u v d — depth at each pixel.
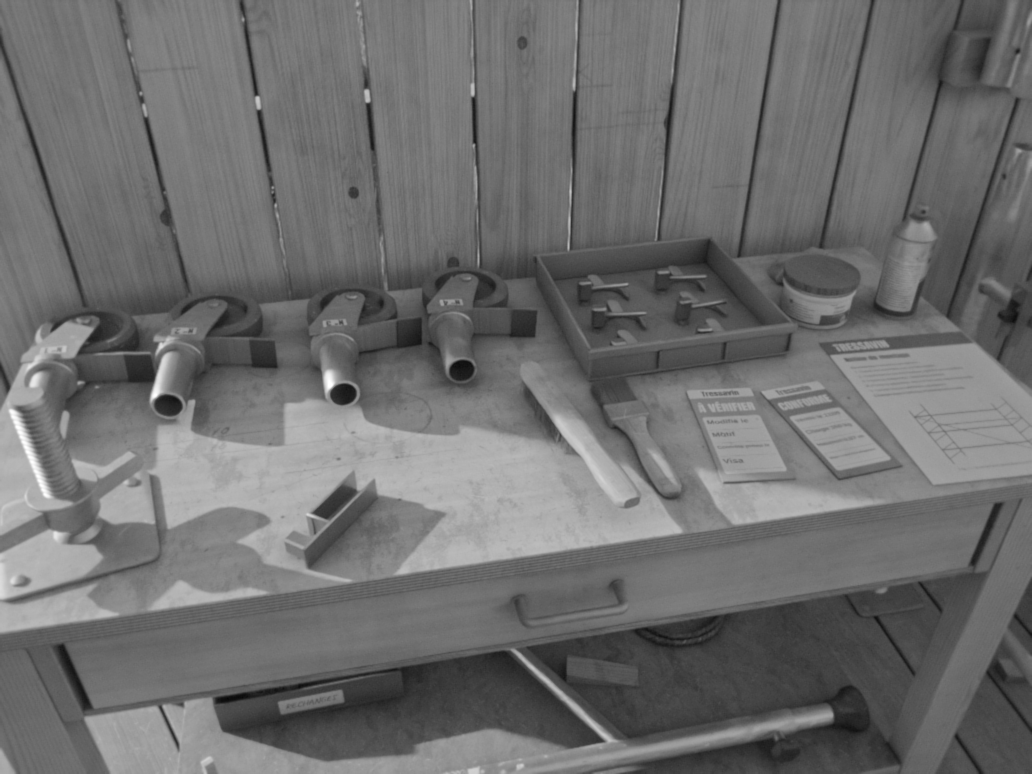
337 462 1.001
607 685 1.459
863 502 0.944
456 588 0.920
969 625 1.152
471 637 0.969
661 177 1.349
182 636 0.881
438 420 1.065
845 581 1.045
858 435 1.035
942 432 1.040
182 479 0.977
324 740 1.377
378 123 1.216
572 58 1.218
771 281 1.354
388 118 1.215
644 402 1.095
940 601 1.864
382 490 0.962
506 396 1.106
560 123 1.267
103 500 0.941
